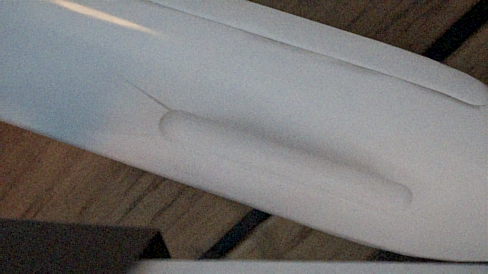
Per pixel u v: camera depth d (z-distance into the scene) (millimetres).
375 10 177
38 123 137
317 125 135
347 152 137
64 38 129
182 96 133
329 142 136
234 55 133
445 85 143
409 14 174
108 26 130
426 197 142
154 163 140
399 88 139
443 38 192
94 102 135
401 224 145
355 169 140
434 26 173
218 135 138
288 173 141
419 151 137
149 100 134
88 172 223
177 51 132
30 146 229
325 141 136
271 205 144
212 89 132
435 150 138
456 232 147
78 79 132
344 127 135
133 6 132
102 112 136
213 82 132
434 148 137
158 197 217
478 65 172
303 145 137
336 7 180
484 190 142
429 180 140
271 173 141
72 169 225
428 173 139
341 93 136
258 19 139
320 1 181
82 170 224
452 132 139
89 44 129
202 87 132
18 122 138
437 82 142
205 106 134
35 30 128
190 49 132
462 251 150
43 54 130
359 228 146
